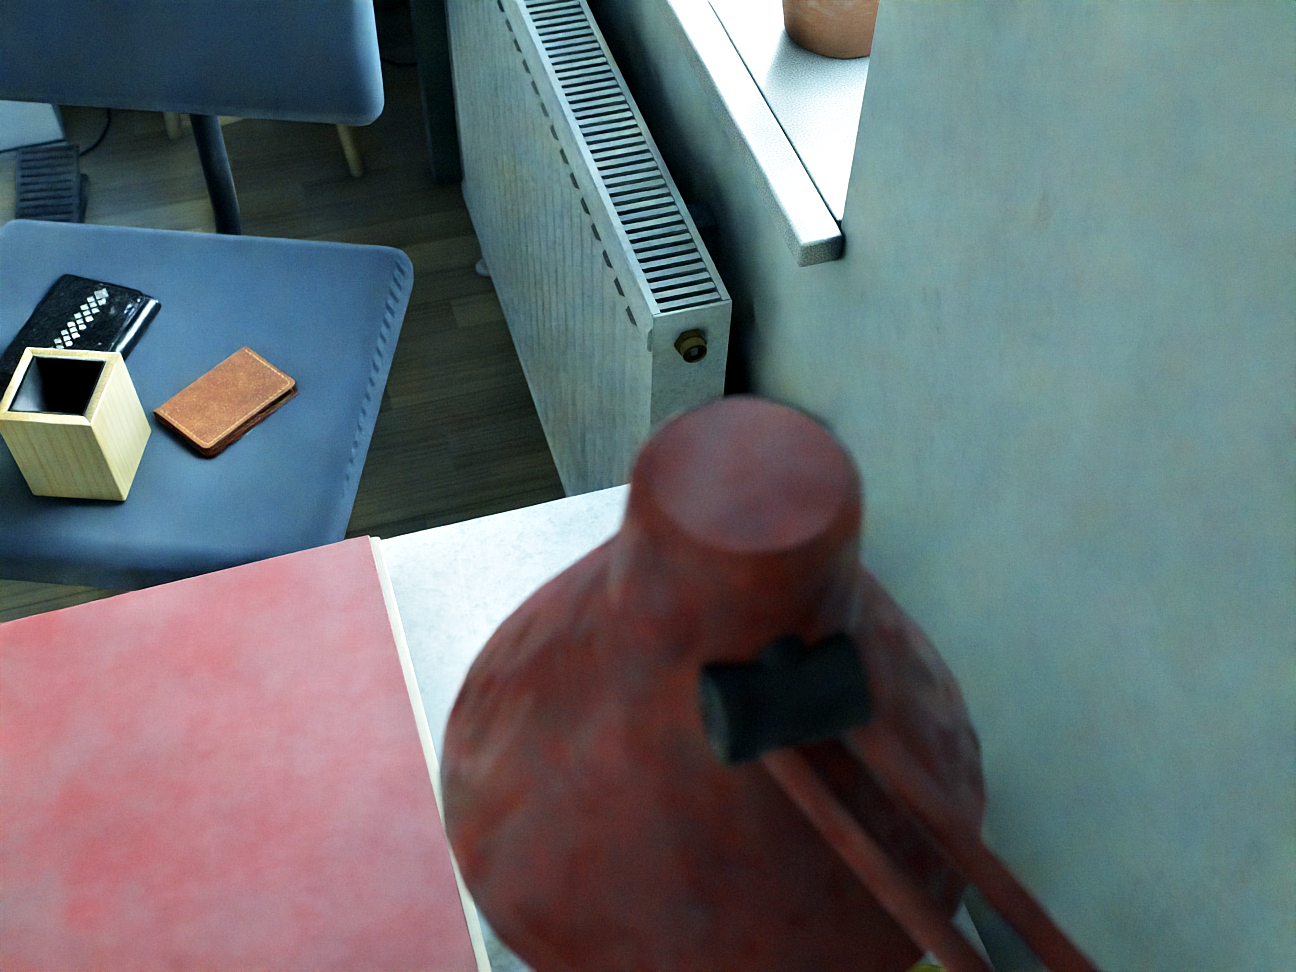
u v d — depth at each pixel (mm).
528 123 1315
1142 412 592
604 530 938
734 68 974
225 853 744
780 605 274
